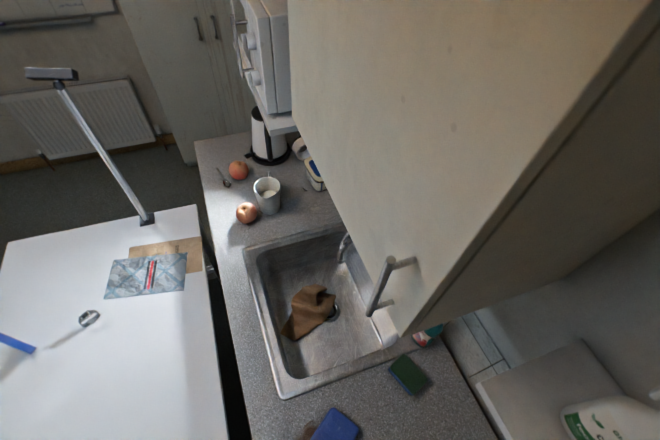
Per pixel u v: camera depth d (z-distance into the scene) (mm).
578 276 559
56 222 2319
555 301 616
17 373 1068
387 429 883
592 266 532
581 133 205
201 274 1307
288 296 1277
